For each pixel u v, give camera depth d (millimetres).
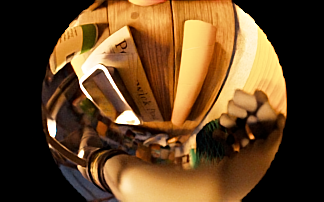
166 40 87
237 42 58
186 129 320
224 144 52
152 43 92
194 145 322
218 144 84
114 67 104
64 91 166
